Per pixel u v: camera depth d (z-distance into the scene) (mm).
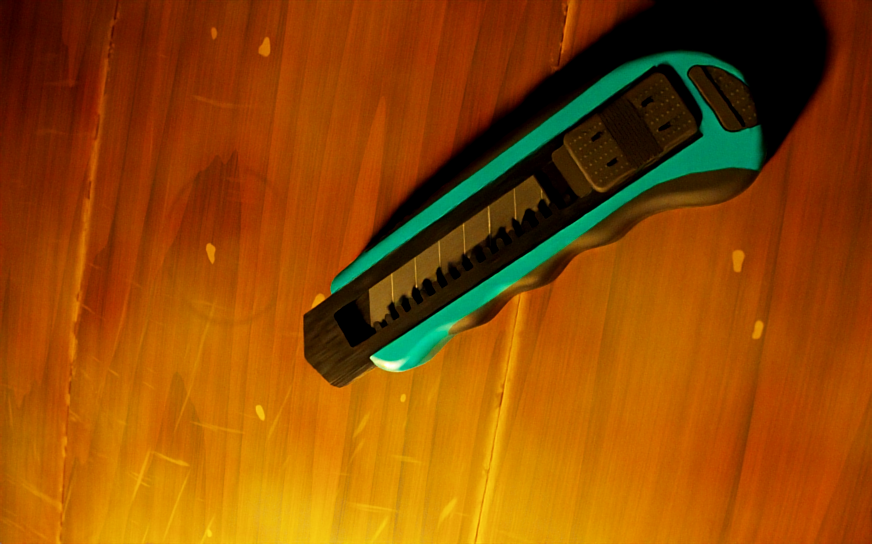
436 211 283
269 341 337
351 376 300
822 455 256
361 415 322
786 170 258
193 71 349
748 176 244
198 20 347
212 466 352
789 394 260
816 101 253
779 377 261
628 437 281
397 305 297
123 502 374
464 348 304
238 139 340
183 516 360
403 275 295
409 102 309
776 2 257
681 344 273
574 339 288
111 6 367
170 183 355
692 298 272
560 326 290
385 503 319
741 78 242
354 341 304
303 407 332
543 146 269
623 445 282
